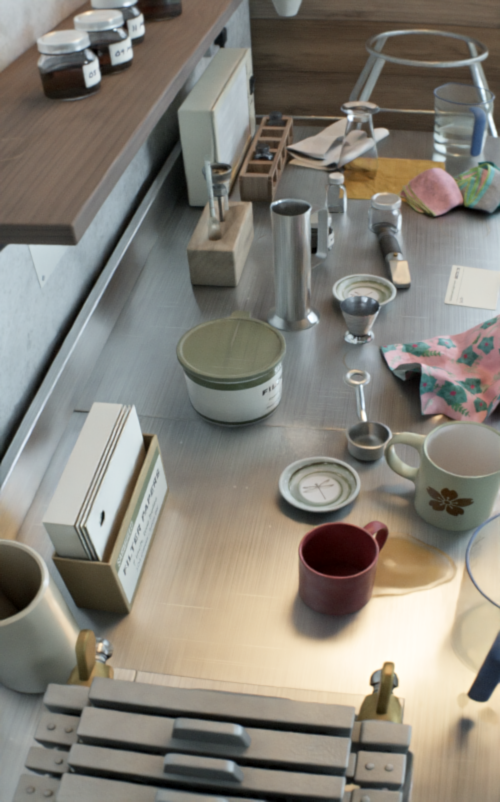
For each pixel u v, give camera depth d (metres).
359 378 1.223
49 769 0.559
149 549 1.007
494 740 0.810
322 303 1.358
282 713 0.556
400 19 2.232
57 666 0.840
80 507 0.834
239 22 2.168
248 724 0.568
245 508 1.055
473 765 0.791
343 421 1.161
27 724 0.842
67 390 1.161
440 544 1.002
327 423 1.159
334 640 0.911
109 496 0.882
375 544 0.894
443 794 0.769
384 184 1.640
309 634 0.918
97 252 1.330
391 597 0.949
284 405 1.188
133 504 0.920
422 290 1.376
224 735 0.521
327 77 2.421
